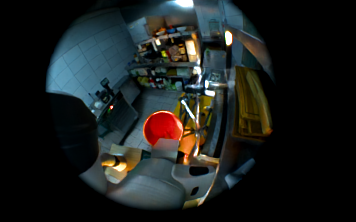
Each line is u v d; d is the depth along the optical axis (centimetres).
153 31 127.0
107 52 163.7
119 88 179.9
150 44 207.3
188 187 6.5
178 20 131.2
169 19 136.4
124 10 143.2
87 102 141.6
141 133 168.7
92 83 148.1
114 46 174.7
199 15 191.8
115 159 51.2
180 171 8.2
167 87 197.1
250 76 20.3
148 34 123.6
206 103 71.1
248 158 14.3
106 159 43.4
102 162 38.7
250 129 14.1
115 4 120.7
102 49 150.7
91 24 105.5
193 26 119.2
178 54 157.5
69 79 100.9
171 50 158.3
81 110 5.2
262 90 14.6
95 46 133.9
